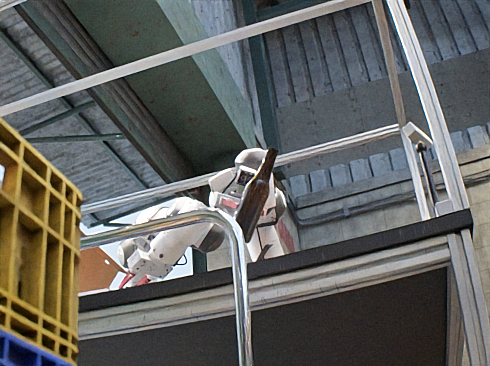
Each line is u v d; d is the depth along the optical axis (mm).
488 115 5474
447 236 1017
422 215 2246
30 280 505
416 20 6353
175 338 1423
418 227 1041
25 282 502
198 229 1775
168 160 3699
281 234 5020
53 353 486
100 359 1559
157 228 1174
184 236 1781
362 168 5877
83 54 2995
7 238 482
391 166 5772
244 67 5911
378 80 6185
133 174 6064
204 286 1177
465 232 1004
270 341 1462
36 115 5372
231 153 3879
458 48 5960
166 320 1198
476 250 4871
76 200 603
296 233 5685
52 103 5272
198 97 3472
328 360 1630
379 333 1460
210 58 3563
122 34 3081
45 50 4794
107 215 6710
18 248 506
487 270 4741
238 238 1084
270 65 6990
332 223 5654
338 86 6436
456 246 1001
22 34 4642
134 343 1451
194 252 3924
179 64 3256
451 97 5725
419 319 1394
